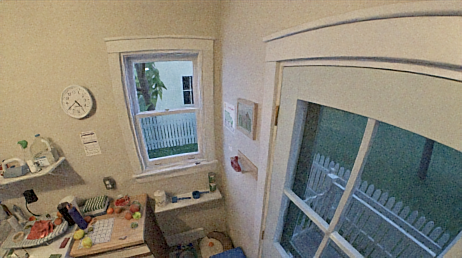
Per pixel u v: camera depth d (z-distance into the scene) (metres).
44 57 0.636
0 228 0.644
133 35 0.899
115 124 1.130
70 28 0.651
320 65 0.459
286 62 0.585
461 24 0.132
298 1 0.441
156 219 1.721
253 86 0.853
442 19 0.154
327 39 0.382
